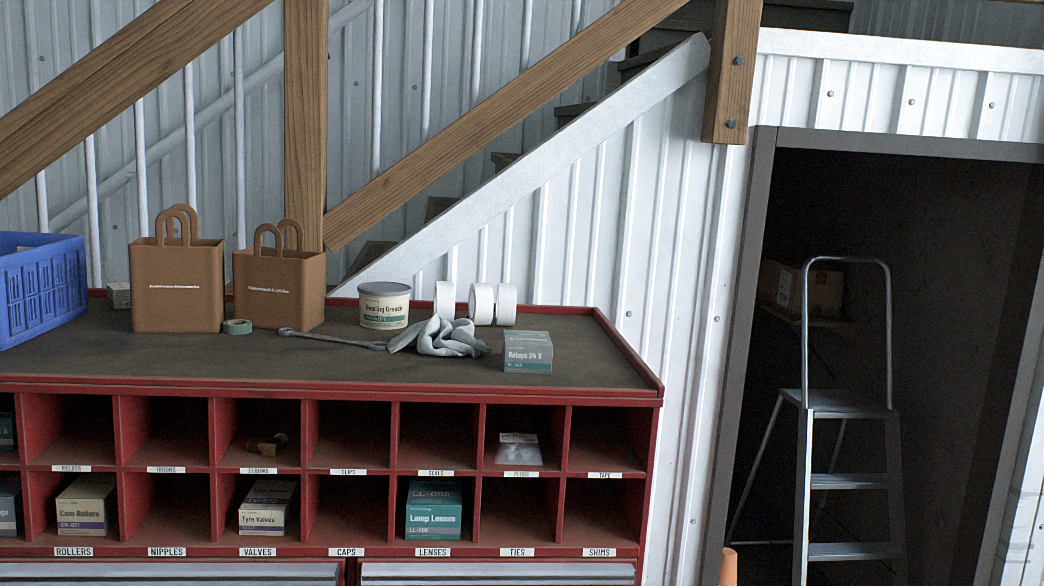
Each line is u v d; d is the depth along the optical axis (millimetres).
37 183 1818
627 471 1408
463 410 1658
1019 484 2305
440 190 3116
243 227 1892
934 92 2047
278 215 3076
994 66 2024
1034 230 2188
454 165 1869
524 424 1601
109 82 1703
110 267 3044
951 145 2061
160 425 1480
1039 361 2247
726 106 1891
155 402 1449
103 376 1254
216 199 3039
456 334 1514
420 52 2996
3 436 1326
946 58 2006
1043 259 2162
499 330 1732
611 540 1445
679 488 2228
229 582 1323
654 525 2247
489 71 3037
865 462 3087
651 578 2284
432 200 2957
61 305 1551
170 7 1676
